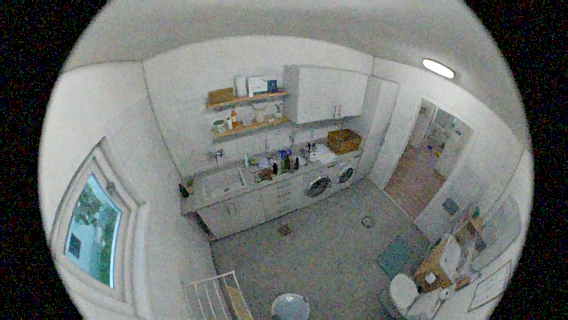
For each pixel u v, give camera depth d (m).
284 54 1.427
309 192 2.261
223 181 1.984
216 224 1.782
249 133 1.906
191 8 0.283
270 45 1.292
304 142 2.450
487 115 0.529
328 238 2.144
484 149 0.719
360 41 1.069
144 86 0.885
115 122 0.495
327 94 1.650
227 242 2.065
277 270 1.789
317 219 2.407
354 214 2.455
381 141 2.485
